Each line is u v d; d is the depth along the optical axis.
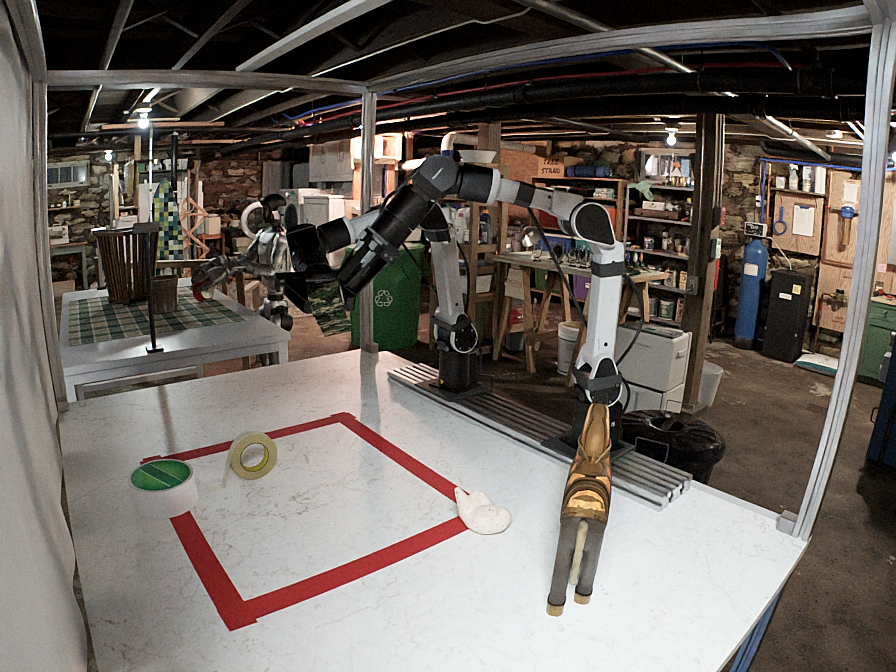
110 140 5.535
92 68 2.437
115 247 2.353
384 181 6.986
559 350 4.190
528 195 0.846
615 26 1.916
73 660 0.409
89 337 1.901
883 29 0.532
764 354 4.768
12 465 0.369
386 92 3.489
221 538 0.725
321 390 1.325
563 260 4.150
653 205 5.608
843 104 1.774
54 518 0.562
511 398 3.684
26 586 0.284
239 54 2.886
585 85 2.428
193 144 6.439
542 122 4.932
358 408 1.226
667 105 2.455
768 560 0.677
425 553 0.730
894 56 0.525
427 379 1.338
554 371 4.256
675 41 0.773
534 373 4.199
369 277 0.832
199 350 1.850
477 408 1.172
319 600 0.622
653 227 6.040
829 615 1.539
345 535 0.762
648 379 3.142
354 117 4.061
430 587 0.660
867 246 0.602
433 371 1.406
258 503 0.826
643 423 2.002
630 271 3.522
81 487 0.798
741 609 0.586
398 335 4.663
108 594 0.568
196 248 7.701
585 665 0.524
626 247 5.833
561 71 3.146
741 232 5.225
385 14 2.382
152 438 1.011
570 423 3.297
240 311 2.391
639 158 6.098
